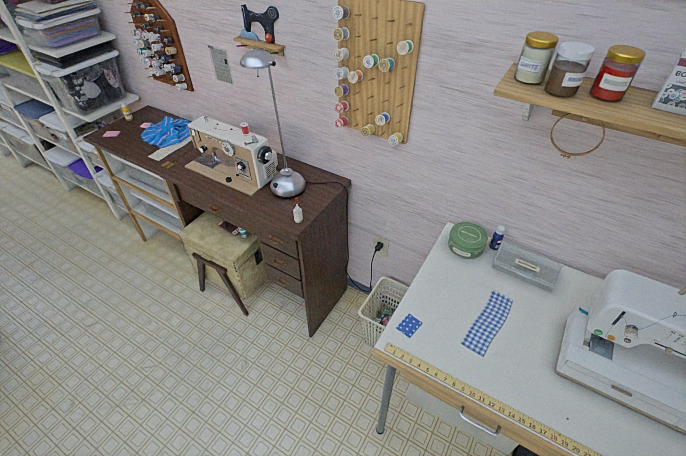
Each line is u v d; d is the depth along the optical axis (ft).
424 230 5.342
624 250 4.009
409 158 4.741
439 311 3.961
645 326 2.908
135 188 6.577
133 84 6.960
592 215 3.963
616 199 3.743
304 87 4.936
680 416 3.012
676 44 2.851
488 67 3.631
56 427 5.422
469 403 3.305
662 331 2.858
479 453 5.184
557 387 3.399
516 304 4.022
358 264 6.655
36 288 7.147
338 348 6.280
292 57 4.751
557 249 4.419
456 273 4.317
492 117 3.897
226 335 6.450
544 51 2.947
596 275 4.357
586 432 3.136
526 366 3.538
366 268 6.602
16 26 5.735
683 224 3.563
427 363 3.548
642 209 3.672
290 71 4.899
